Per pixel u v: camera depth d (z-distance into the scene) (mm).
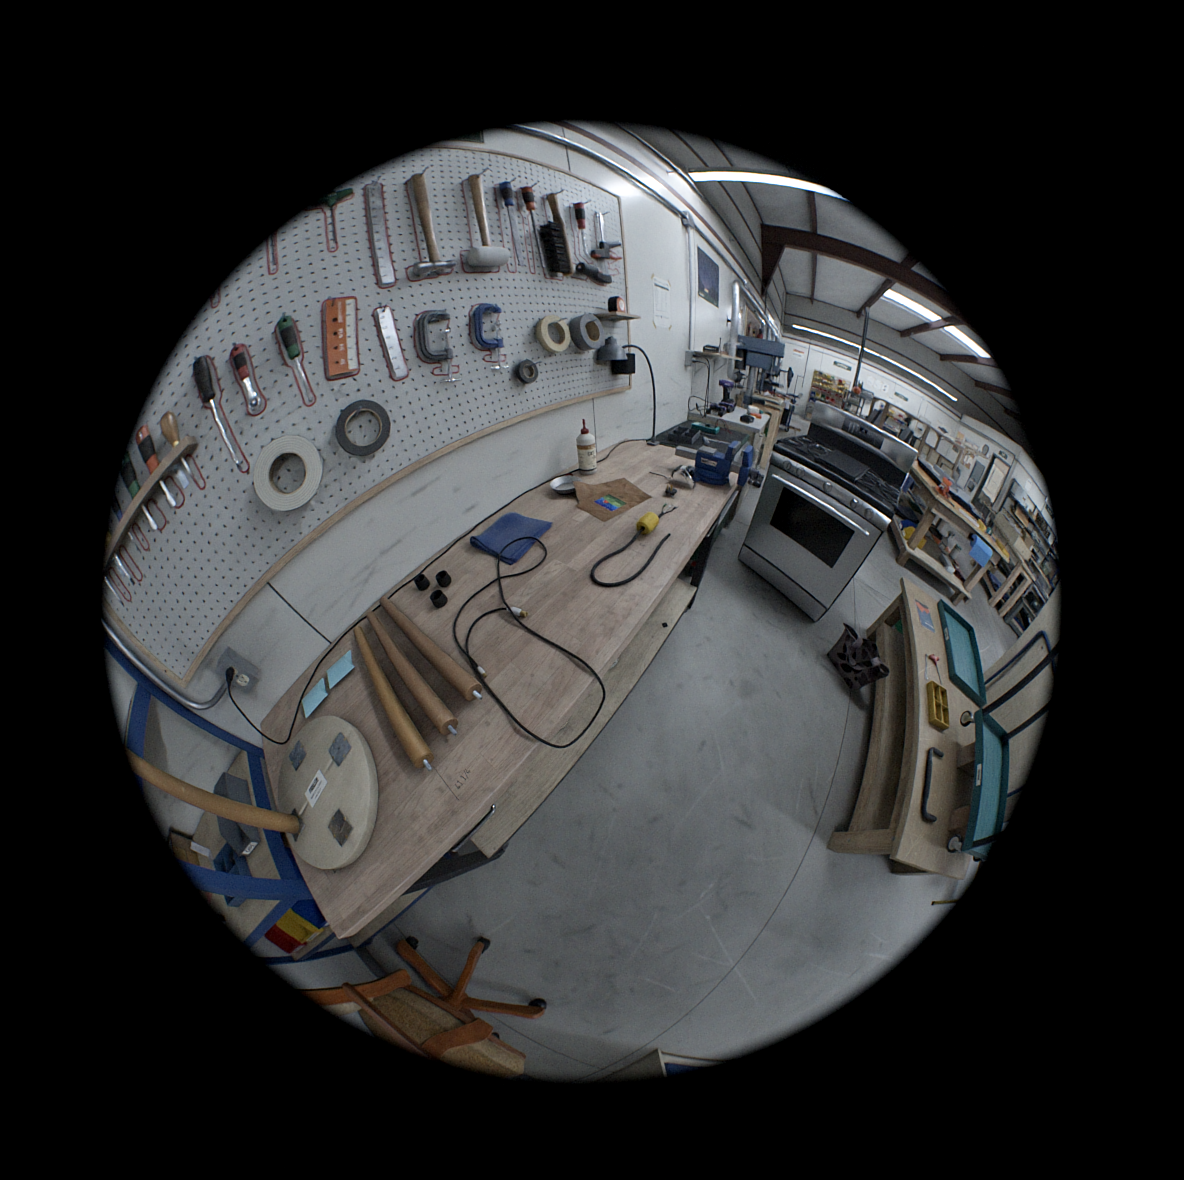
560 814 981
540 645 506
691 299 963
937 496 993
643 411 1234
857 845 488
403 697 450
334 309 195
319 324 197
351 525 501
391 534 600
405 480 566
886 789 590
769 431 2557
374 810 298
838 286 1661
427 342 380
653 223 482
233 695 317
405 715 401
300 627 467
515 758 376
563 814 980
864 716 993
